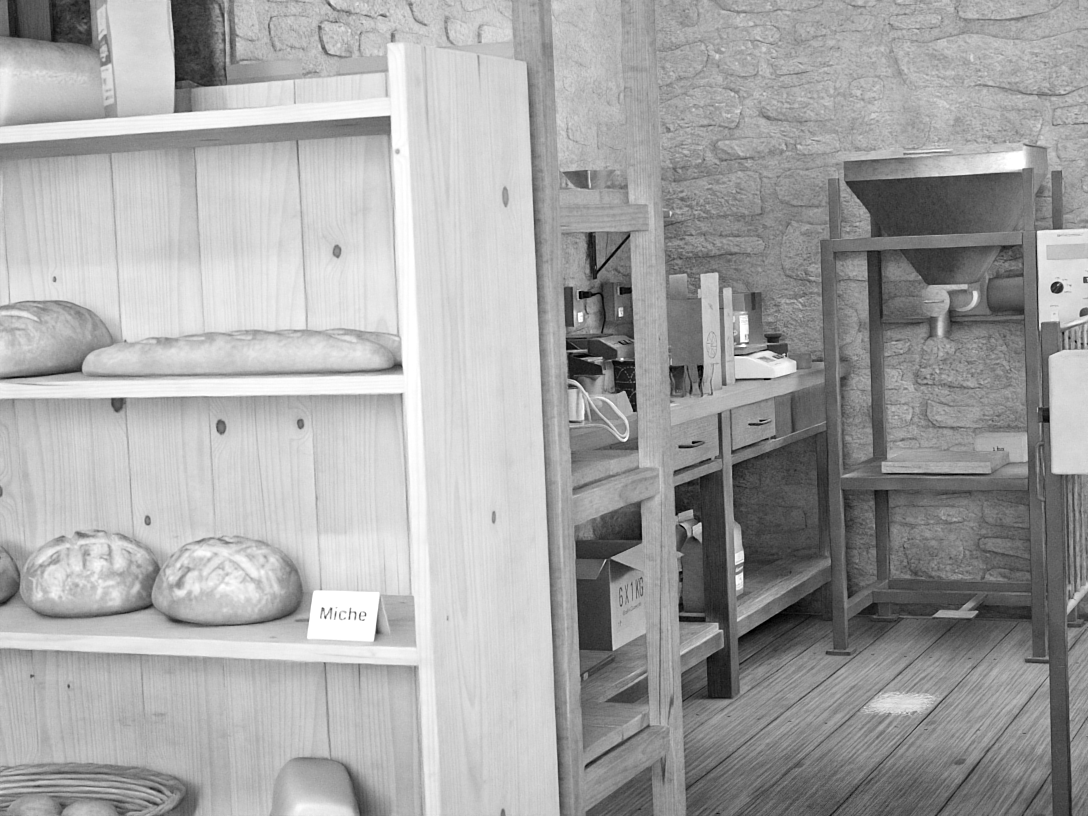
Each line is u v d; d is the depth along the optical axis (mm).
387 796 2854
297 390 2461
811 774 5106
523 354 2667
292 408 2856
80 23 5024
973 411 6976
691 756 5339
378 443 2809
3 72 2643
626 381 5398
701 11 7228
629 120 3136
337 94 2785
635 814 4821
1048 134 6806
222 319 2886
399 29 5686
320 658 2482
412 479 2408
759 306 7127
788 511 7258
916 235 6531
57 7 5063
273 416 2869
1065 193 6800
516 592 2640
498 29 6280
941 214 6458
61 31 5046
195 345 2579
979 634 6766
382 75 2757
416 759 2831
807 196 7129
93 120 2538
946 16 6898
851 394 7143
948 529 7055
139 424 2956
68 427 3004
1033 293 6207
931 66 6927
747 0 7150
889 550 7075
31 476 3037
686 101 7268
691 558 6121
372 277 2790
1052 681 4330
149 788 3007
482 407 2550
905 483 6411
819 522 7100
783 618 7194
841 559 6512
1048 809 4714
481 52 2987
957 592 6750
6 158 2950
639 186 3139
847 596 7202
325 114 2413
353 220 2793
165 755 2990
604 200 3061
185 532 2943
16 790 3015
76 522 3013
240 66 3144
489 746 2561
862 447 7134
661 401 3160
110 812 2880
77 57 2756
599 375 5380
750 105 7187
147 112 2576
